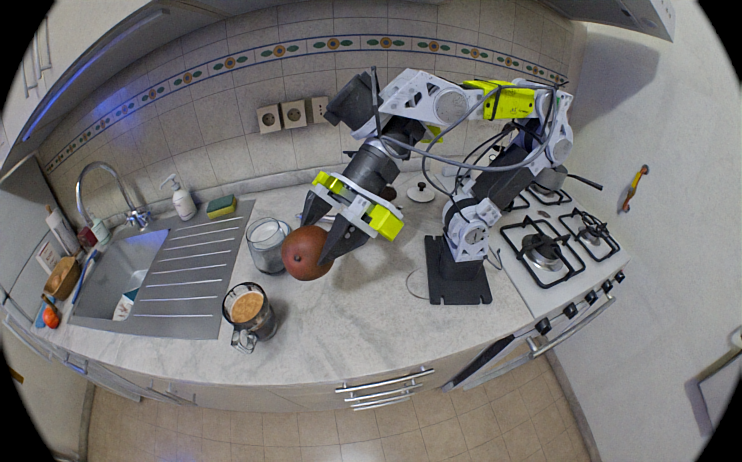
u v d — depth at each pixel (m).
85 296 0.331
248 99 0.526
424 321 0.381
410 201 0.654
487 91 0.212
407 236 0.545
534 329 0.453
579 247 0.517
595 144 0.653
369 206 0.229
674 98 0.219
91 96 0.271
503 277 0.445
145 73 0.346
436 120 0.230
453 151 0.780
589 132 0.668
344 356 0.334
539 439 0.676
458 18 0.470
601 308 0.484
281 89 0.535
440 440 0.784
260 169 0.676
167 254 0.485
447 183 0.759
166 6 0.153
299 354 0.333
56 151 0.263
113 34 0.116
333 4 0.408
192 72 0.413
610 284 0.445
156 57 0.334
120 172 0.489
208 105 0.495
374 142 0.257
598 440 0.479
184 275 0.436
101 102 0.309
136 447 0.433
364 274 0.462
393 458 0.731
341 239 0.230
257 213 0.621
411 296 0.421
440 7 0.445
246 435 0.749
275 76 0.506
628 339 0.509
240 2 0.284
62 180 0.342
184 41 0.346
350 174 0.258
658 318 0.377
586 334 0.762
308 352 0.336
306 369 0.314
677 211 0.314
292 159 0.683
